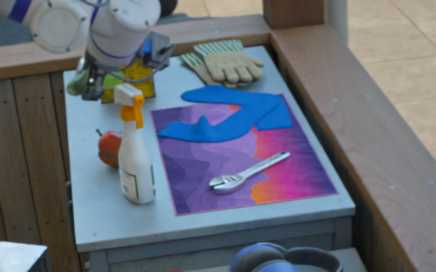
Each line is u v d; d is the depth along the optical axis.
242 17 2.797
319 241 1.968
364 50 5.253
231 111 2.317
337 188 1.968
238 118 2.272
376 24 5.569
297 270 1.774
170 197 2.006
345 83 2.341
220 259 1.969
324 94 2.300
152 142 2.225
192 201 1.980
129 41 1.957
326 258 1.863
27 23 1.809
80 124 2.347
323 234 1.961
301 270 1.888
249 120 2.255
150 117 2.338
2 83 2.712
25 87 2.724
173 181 2.058
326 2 2.843
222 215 1.926
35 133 2.792
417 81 4.854
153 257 1.953
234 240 1.939
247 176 2.024
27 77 2.710
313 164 2.059
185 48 2.689
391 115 2.173
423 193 1.877
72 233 2.325
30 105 2.750
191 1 6.212
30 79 2.714
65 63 2.680
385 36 5.397
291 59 2.498
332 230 1.947
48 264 2.143
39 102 2.749
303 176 2.020
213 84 2.423
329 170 2.033
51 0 1.758
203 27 2.759
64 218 2.931
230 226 1.905
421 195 1.872
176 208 1.964
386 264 1.929
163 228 1.908
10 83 2.714
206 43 2.687
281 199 1.951
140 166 1.949
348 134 2.115
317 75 2.397
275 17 2.675
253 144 2.163
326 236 1.964
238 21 2.772
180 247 1.936
